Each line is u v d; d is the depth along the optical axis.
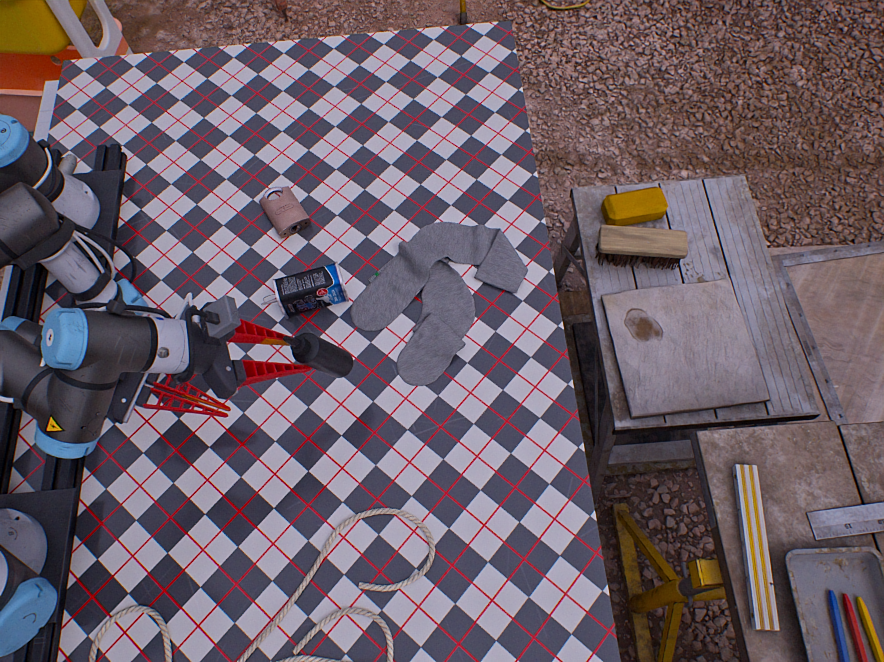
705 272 1.578
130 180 1.313
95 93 1.410
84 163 1.335
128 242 1.254
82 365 0.716
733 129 2.382
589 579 0.983
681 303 1.525
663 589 1.423
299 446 1.081
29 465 1.085
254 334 0.895
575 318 2.077
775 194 2.263
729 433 1.127
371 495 1.045
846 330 1.958
